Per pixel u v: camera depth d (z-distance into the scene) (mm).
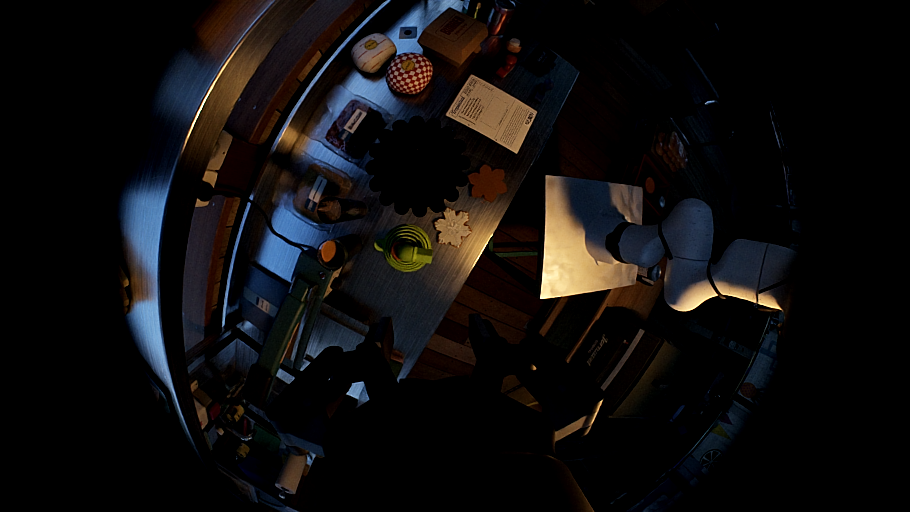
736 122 1787
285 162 489
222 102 78
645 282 1072
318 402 74
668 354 692
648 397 720
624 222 568
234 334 583
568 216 660
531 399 1304
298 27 334
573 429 67
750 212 2291
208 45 54
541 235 678
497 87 547
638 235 481
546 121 578
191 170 78
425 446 55
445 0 484
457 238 574
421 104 526
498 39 527
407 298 581
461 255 588
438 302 595
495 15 433
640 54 1522
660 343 680
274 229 505
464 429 61
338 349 105
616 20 1439
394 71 450
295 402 62
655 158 1265
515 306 1596
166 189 63
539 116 573
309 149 497
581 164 1544
